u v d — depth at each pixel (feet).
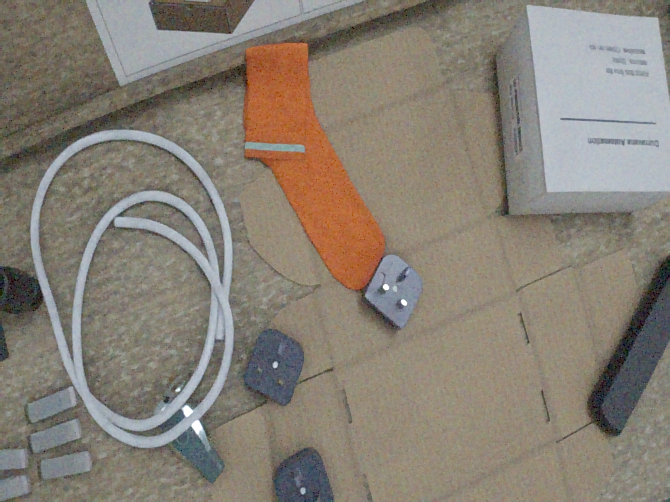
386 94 1.771
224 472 1.578
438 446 1.636
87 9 1.418
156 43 1.572
